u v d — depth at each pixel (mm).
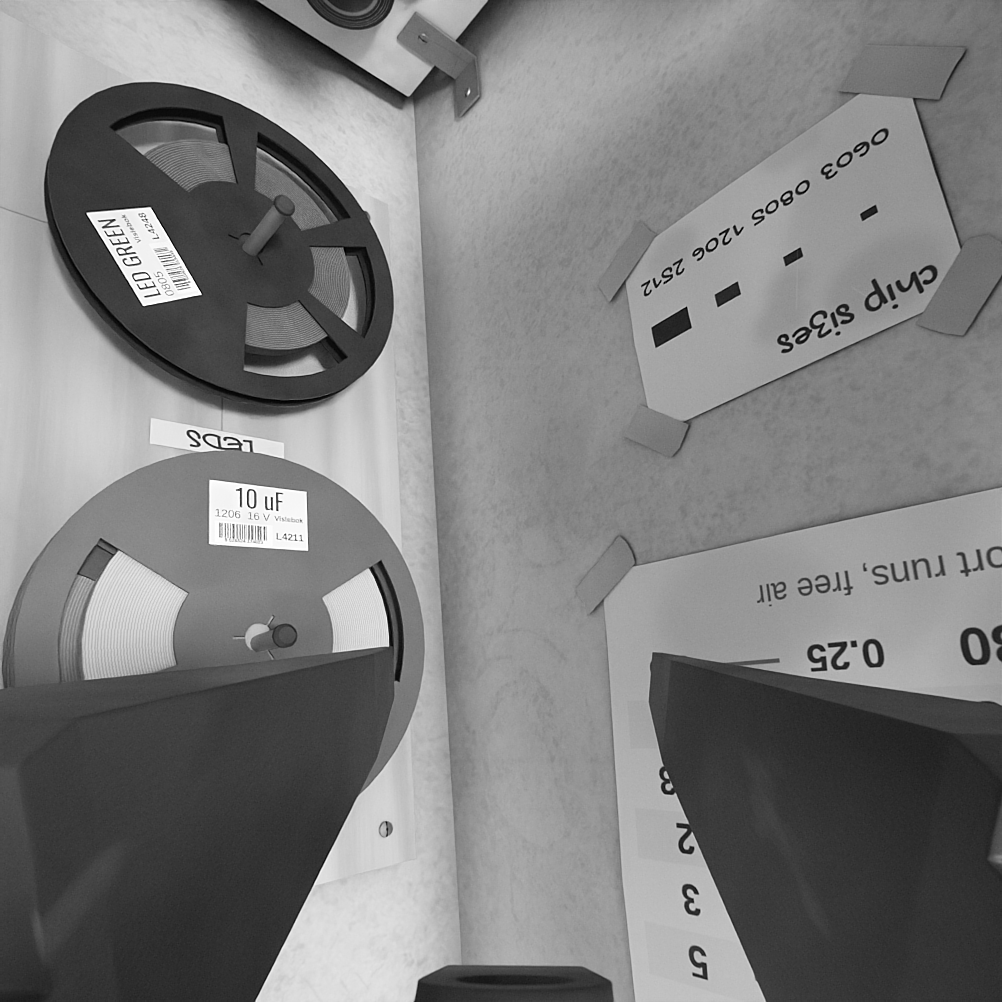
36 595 257
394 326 496
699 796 98
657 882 318
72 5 389
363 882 387
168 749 59
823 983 68
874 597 263
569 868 363
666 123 364
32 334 324
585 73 415
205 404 373
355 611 349
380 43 484
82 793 50
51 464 317
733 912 87
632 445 360
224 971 71
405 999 389
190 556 298
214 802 67
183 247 344
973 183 254
